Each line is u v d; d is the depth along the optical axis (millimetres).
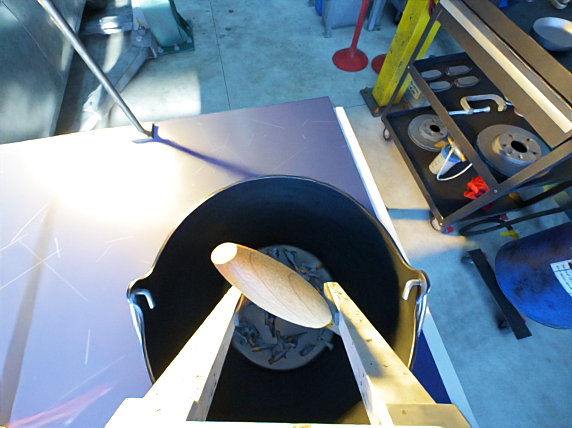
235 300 125
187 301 378
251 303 480
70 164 653
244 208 405
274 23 2264
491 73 841
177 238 340
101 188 619
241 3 2422
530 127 1063
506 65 761
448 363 448
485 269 1156
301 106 733
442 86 1159
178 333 334
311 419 287
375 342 92
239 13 2345
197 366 81
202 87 1901
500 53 771
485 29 823
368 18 2276
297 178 356
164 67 2012
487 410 1018
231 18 2310
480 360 1095
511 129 1029
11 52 1217
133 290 269
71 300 503
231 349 449
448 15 955
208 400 77
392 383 73
